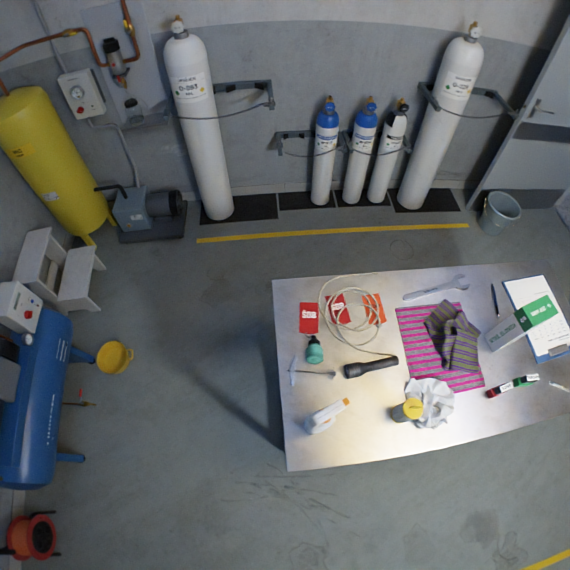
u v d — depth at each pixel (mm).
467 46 1355
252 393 1771
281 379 932
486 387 904
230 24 1402
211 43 1479
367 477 1537
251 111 1884
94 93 1512
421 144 1965
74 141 1860
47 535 1220
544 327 993
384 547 1347
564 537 1271
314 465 810
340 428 860
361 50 1575
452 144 2189
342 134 2072
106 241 2307
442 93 1614
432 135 1854
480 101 1857
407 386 903
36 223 1862
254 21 1402
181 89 1461
